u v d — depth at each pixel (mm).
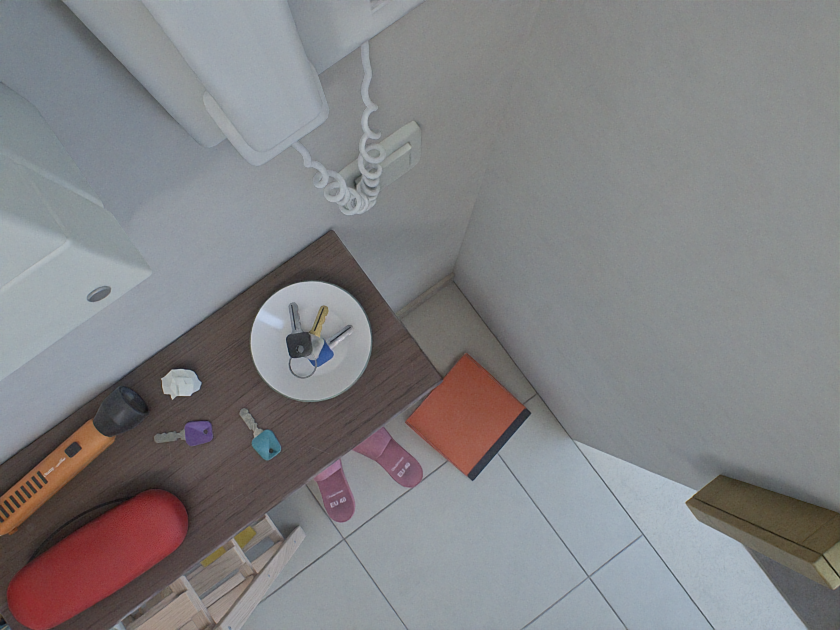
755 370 500
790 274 382
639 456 1053
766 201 358
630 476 1580
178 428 553
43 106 224
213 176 349
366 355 538
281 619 1539
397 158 482
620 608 1547
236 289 553
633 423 946
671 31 337
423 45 375
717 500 686
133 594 538
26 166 172
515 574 1554
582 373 1029
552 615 1544
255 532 1441
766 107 313
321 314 548
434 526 1565
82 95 231
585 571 1557
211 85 181
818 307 378
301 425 554
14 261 154
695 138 378
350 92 367
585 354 933
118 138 267
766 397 513
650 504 1573
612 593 1550
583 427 1341
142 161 292
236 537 1438
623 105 423
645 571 1556
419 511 1568
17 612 502
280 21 173
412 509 1569
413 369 560
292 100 214
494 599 1547
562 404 1387
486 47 440
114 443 552
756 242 391
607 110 444
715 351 541
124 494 547
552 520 1568
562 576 1554
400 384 559
